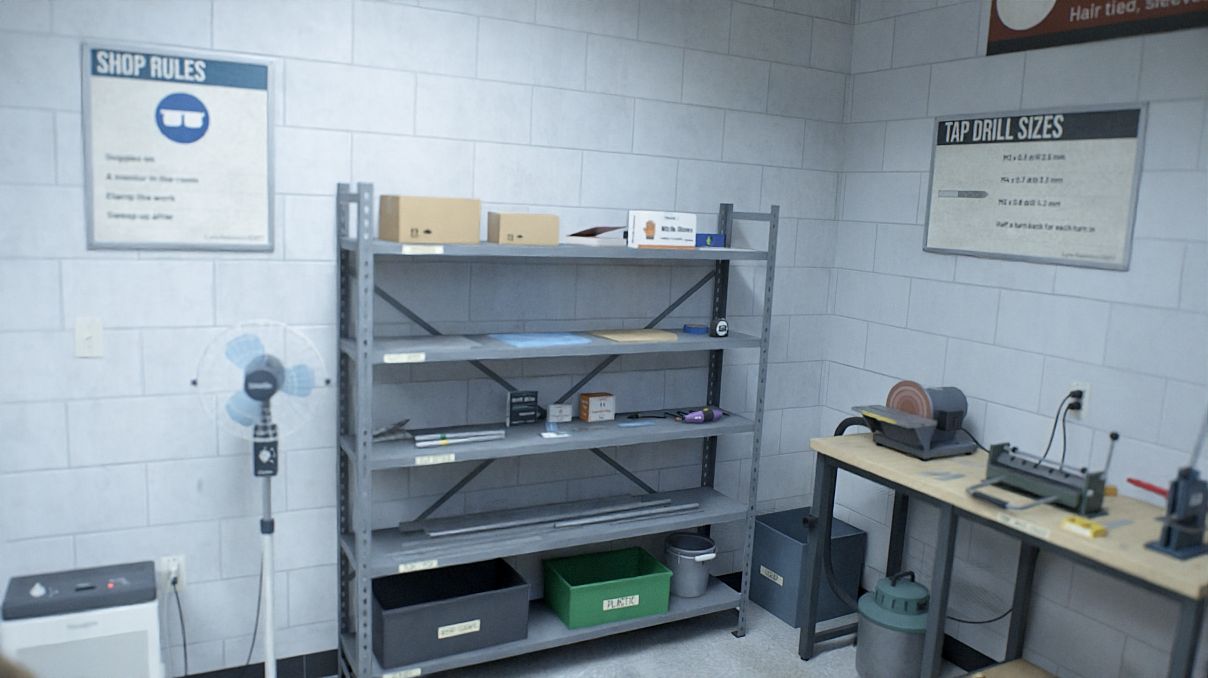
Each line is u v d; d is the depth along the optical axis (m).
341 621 2.916
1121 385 2.635
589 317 3.204
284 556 2.808
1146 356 2.564
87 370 2.454
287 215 2.649
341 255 2.729
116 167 2.404
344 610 2.915
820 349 3.769
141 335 2.507
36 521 2.449
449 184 2.875
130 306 2.482
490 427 3.001
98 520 2.527
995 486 2.621
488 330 3.023
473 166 2.905
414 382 2.926
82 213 2.387
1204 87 2.389
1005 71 2.959
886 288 3.476
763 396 3.229
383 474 2.924
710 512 3.250
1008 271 2.978
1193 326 2.441
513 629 2.923
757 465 3.268
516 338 2.888
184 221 2.509
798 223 3.601
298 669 2.885
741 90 3.364
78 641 2.310
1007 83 2.954
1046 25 2.807
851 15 3.565
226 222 2.564
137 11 2.372
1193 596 1.947
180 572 2.656
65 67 2.312
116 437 2.517
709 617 3.523
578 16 2.997
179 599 2.671
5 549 2.421
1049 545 2.316
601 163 3.128
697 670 3.107
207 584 2.705
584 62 3.035
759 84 3.400
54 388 2.420
